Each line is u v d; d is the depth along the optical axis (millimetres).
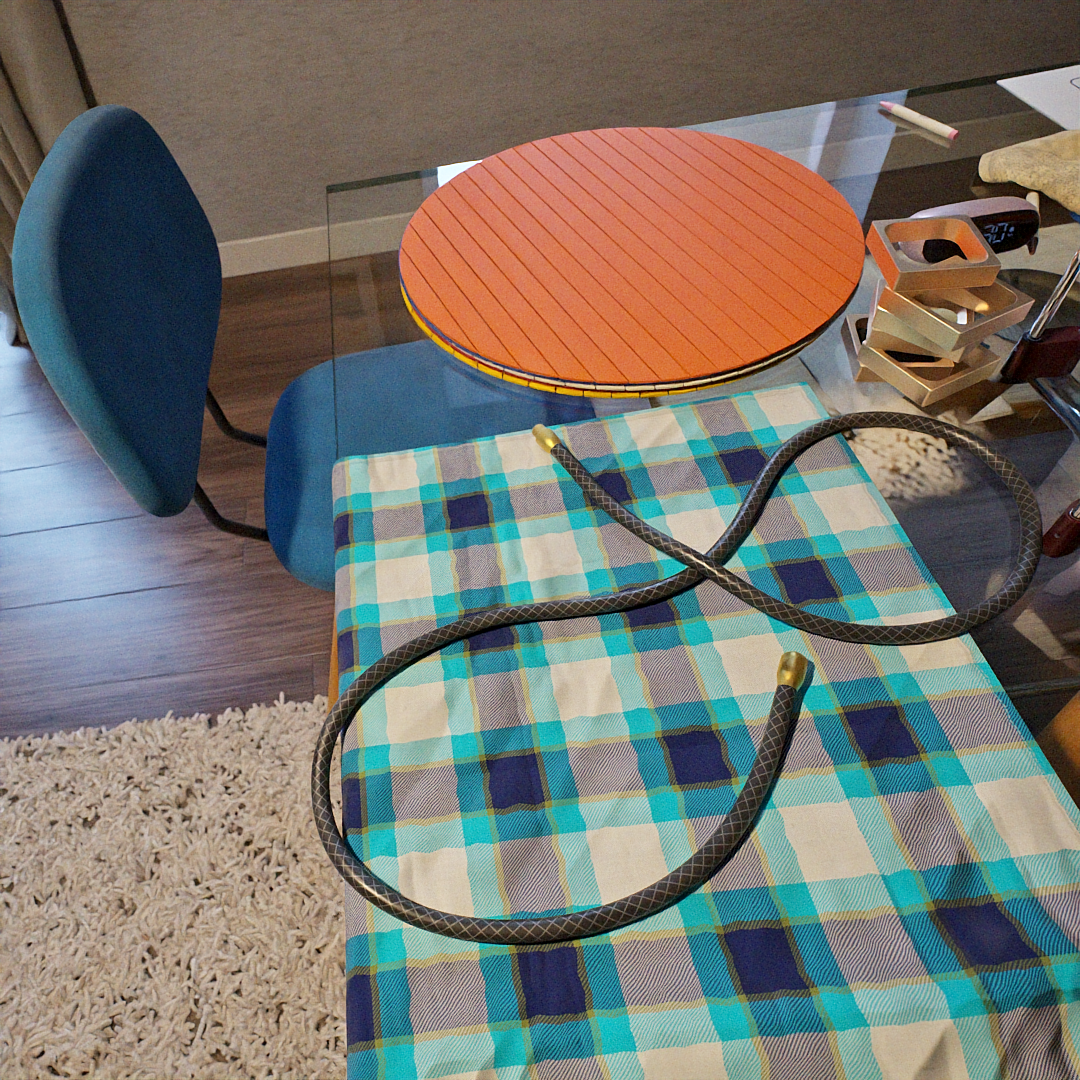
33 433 1826
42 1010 1040
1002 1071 318
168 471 722
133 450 668
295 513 940
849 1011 330
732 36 1789
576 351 604
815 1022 329
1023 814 378
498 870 393
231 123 1843
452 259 702
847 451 531
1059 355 536
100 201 756
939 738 406
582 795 411
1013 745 399
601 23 1746
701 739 421
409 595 502
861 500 504
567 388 598
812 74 1868
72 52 1704
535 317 636
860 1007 331
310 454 1003
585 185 751
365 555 525
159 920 1099
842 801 393
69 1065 1001
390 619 493
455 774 426
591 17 1735
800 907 366
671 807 401
